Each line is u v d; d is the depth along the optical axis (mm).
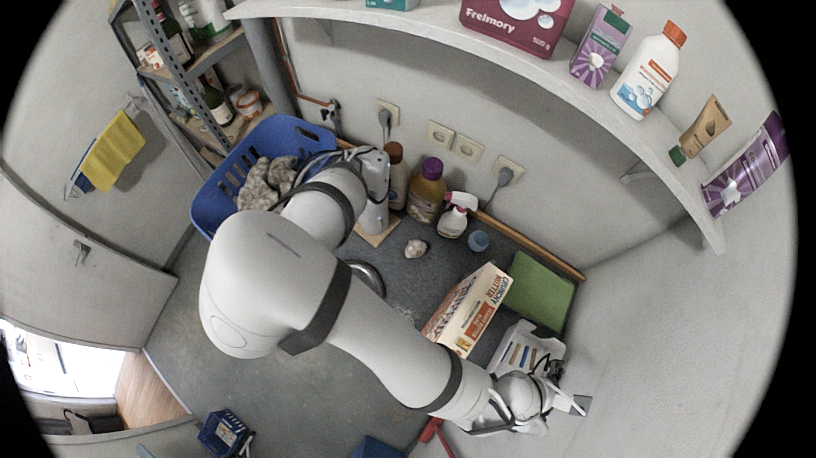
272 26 571
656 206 383
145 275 1217
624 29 118
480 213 805
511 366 655
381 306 188
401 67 546
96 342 799
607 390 365
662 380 224
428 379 182
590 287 677
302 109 940
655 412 193
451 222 723
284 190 738
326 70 675
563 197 594
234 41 562
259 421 1250
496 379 263
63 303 480
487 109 525
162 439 708
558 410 482
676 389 174
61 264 469
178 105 1049
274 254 142
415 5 265
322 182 301
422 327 705
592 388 418
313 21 461
